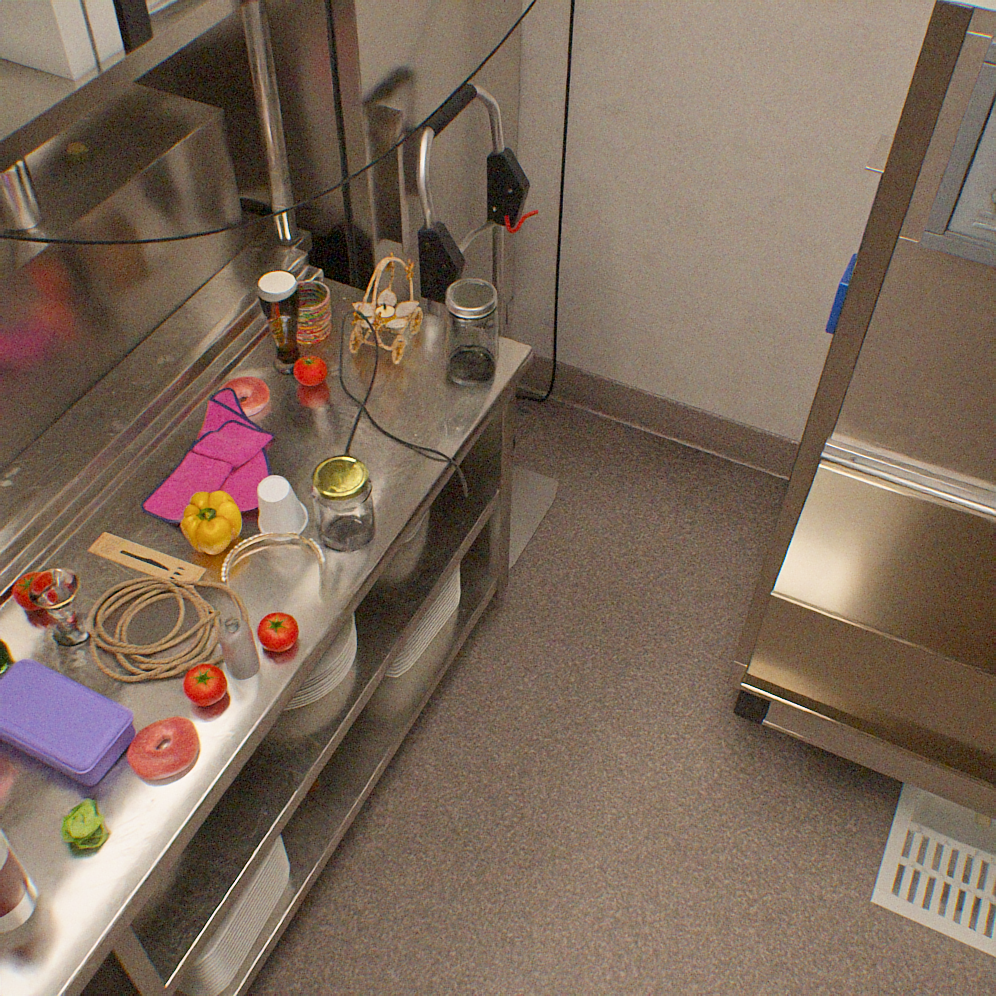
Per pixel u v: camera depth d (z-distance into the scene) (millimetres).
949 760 1964
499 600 2792
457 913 2270
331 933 2240
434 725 2555
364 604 2127
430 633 2380
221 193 2093
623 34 2441
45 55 1566
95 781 1494
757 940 2243
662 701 2606
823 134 2390
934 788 2116
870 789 2466
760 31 2303
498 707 2589
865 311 1667
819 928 2261
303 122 2098
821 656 1953
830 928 2261
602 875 2327
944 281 1578
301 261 2201
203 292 2122
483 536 2501
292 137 2135
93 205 1809
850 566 1851
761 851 2367
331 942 2228
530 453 3130
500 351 2099
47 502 1768
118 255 1892
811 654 1961
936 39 1369
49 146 1923
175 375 1968
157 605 1701
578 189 2765
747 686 2060
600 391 3182
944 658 1811
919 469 1813
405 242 2288
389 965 2200
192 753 1517
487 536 2494
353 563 1760
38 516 1752
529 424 3206
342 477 1695
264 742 1930
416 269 2457
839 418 1822
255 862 1806
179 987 1906
